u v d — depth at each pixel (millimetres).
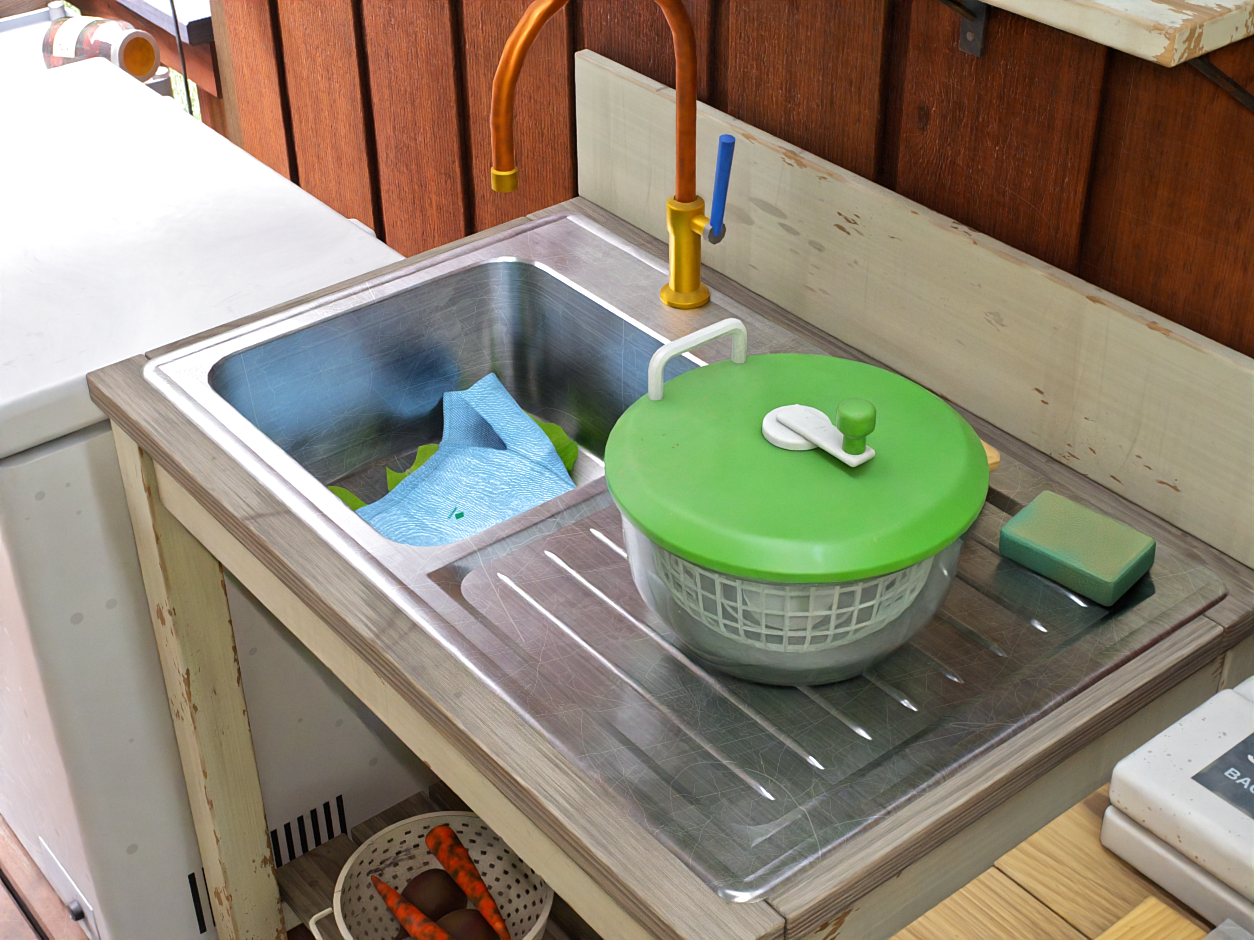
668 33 1731
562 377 1806
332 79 2320
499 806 1283
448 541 1643
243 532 1437
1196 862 1080
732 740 1218
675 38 1561
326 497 1450
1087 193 1397
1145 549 1332
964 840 1207
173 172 2061
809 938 1130
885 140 1563
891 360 1599
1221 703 1151
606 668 1282
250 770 1884
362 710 2128
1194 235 1325
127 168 2072
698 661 1286
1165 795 1085
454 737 1244
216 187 2027
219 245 1910
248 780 1889
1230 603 1326
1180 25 980
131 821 1974
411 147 2219
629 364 1705
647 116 1755
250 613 1949
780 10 1592
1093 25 1015
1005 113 1428
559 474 1699
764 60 1634
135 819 1976
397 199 2299
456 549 1390
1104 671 1261
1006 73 1412
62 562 1765
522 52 1450
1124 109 1347
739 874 1110
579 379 1782
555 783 1181
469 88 2059
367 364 1742
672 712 1238
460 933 1846
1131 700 1257
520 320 1818
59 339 1750
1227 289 1319
